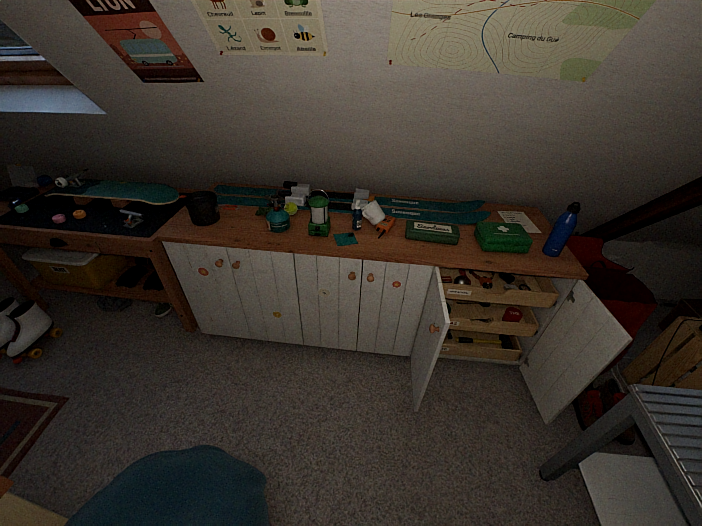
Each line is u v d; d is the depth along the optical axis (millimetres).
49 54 1001
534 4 714
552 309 1428
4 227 1442
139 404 1501
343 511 1197
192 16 836
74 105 1323
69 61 1027
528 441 1425
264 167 1639
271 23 838
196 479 999
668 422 794
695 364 1319
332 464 1330
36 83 1358
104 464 1284
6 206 1603
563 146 1211
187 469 1018
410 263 1297
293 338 1732
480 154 1328
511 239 1300
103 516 811
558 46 809
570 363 1291
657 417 804
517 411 1540
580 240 1766
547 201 1669
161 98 1180
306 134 1322
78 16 856
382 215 1426
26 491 1184
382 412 1521
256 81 1055
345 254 1304
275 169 1648
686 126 1019
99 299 1966
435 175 1539
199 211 1375
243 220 1479
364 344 1696
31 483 1207
